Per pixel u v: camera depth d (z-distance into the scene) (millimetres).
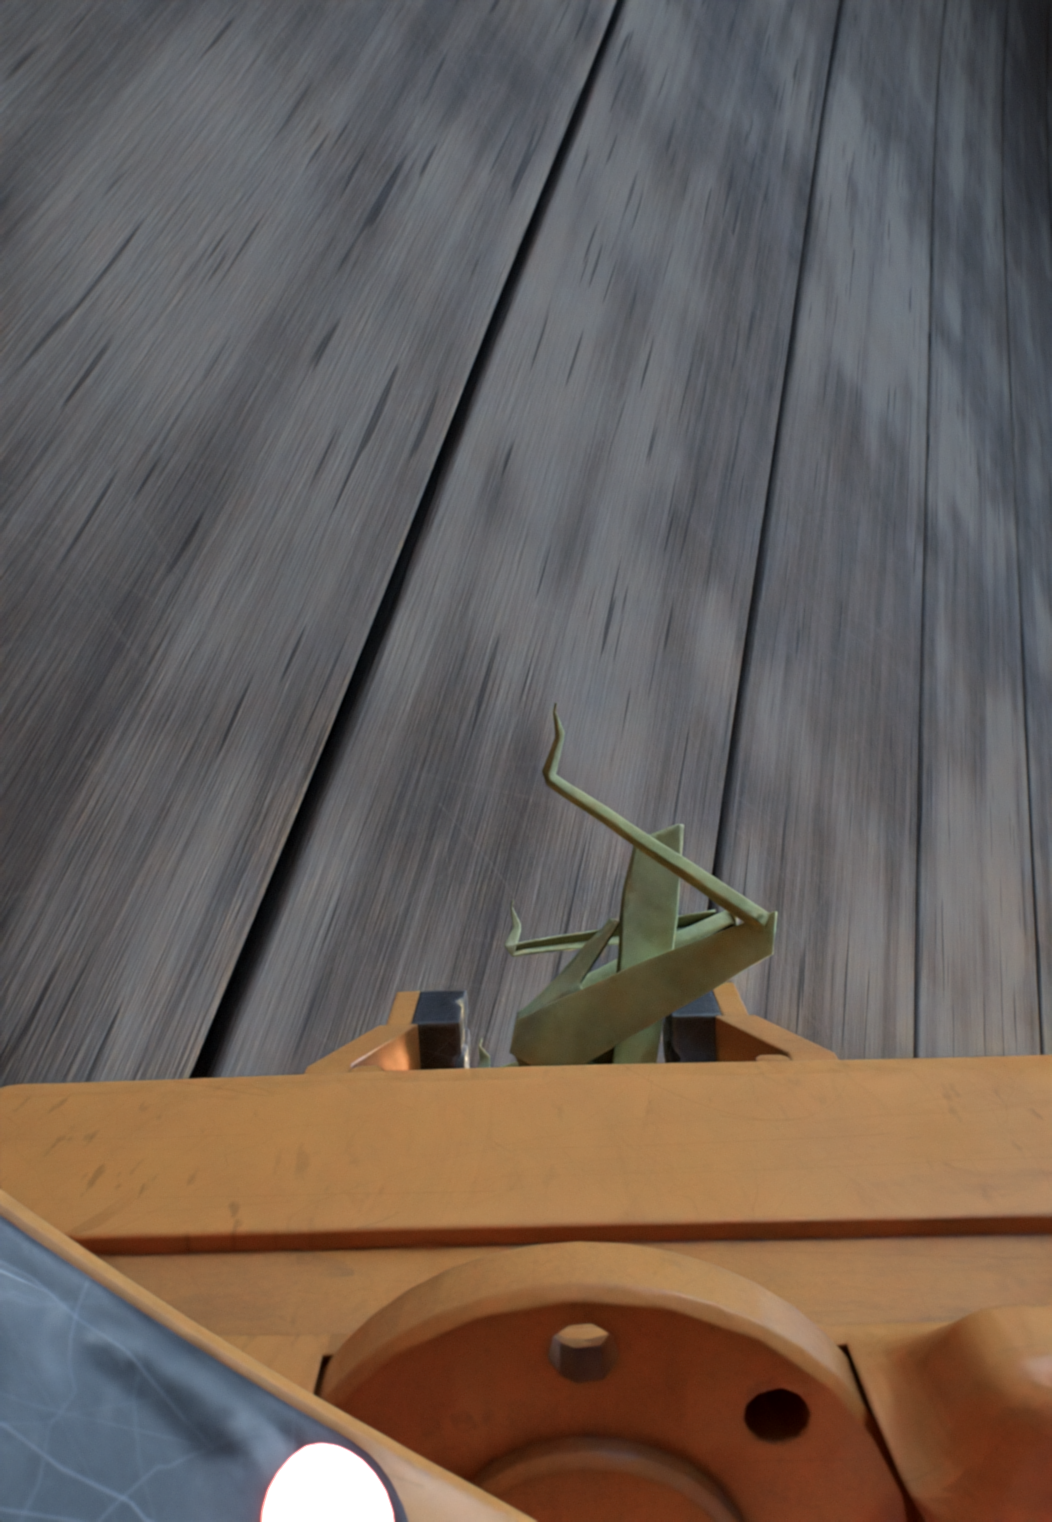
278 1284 112
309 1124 138
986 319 948
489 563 330
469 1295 90
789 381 556
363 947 258
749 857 414
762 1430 91
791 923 428
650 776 373
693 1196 120
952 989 542
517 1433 91
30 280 229
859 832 498
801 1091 141
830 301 632
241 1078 153
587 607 366
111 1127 140
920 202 855
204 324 264
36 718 209
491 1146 131
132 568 233
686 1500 89
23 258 229
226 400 264
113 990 209
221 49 289
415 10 365
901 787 550
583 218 424
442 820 288
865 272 699
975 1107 135
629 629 384
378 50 344
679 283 479
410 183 341
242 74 293
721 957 175
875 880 499
